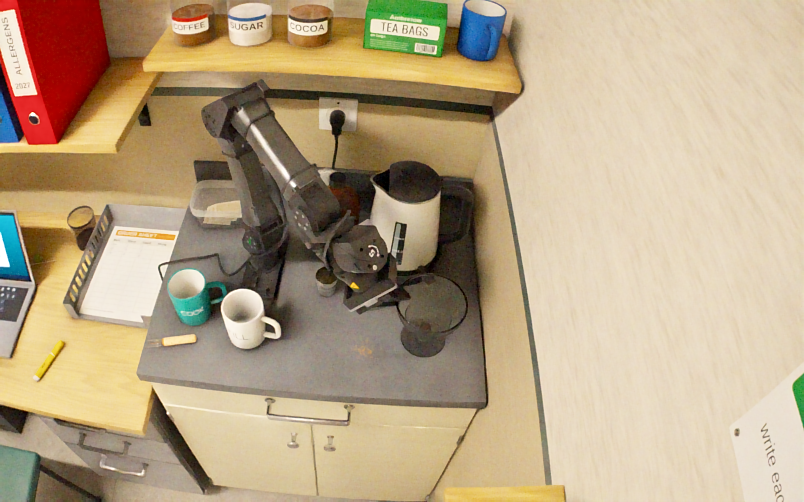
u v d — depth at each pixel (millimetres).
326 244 865
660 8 452
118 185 1379
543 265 795
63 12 810
